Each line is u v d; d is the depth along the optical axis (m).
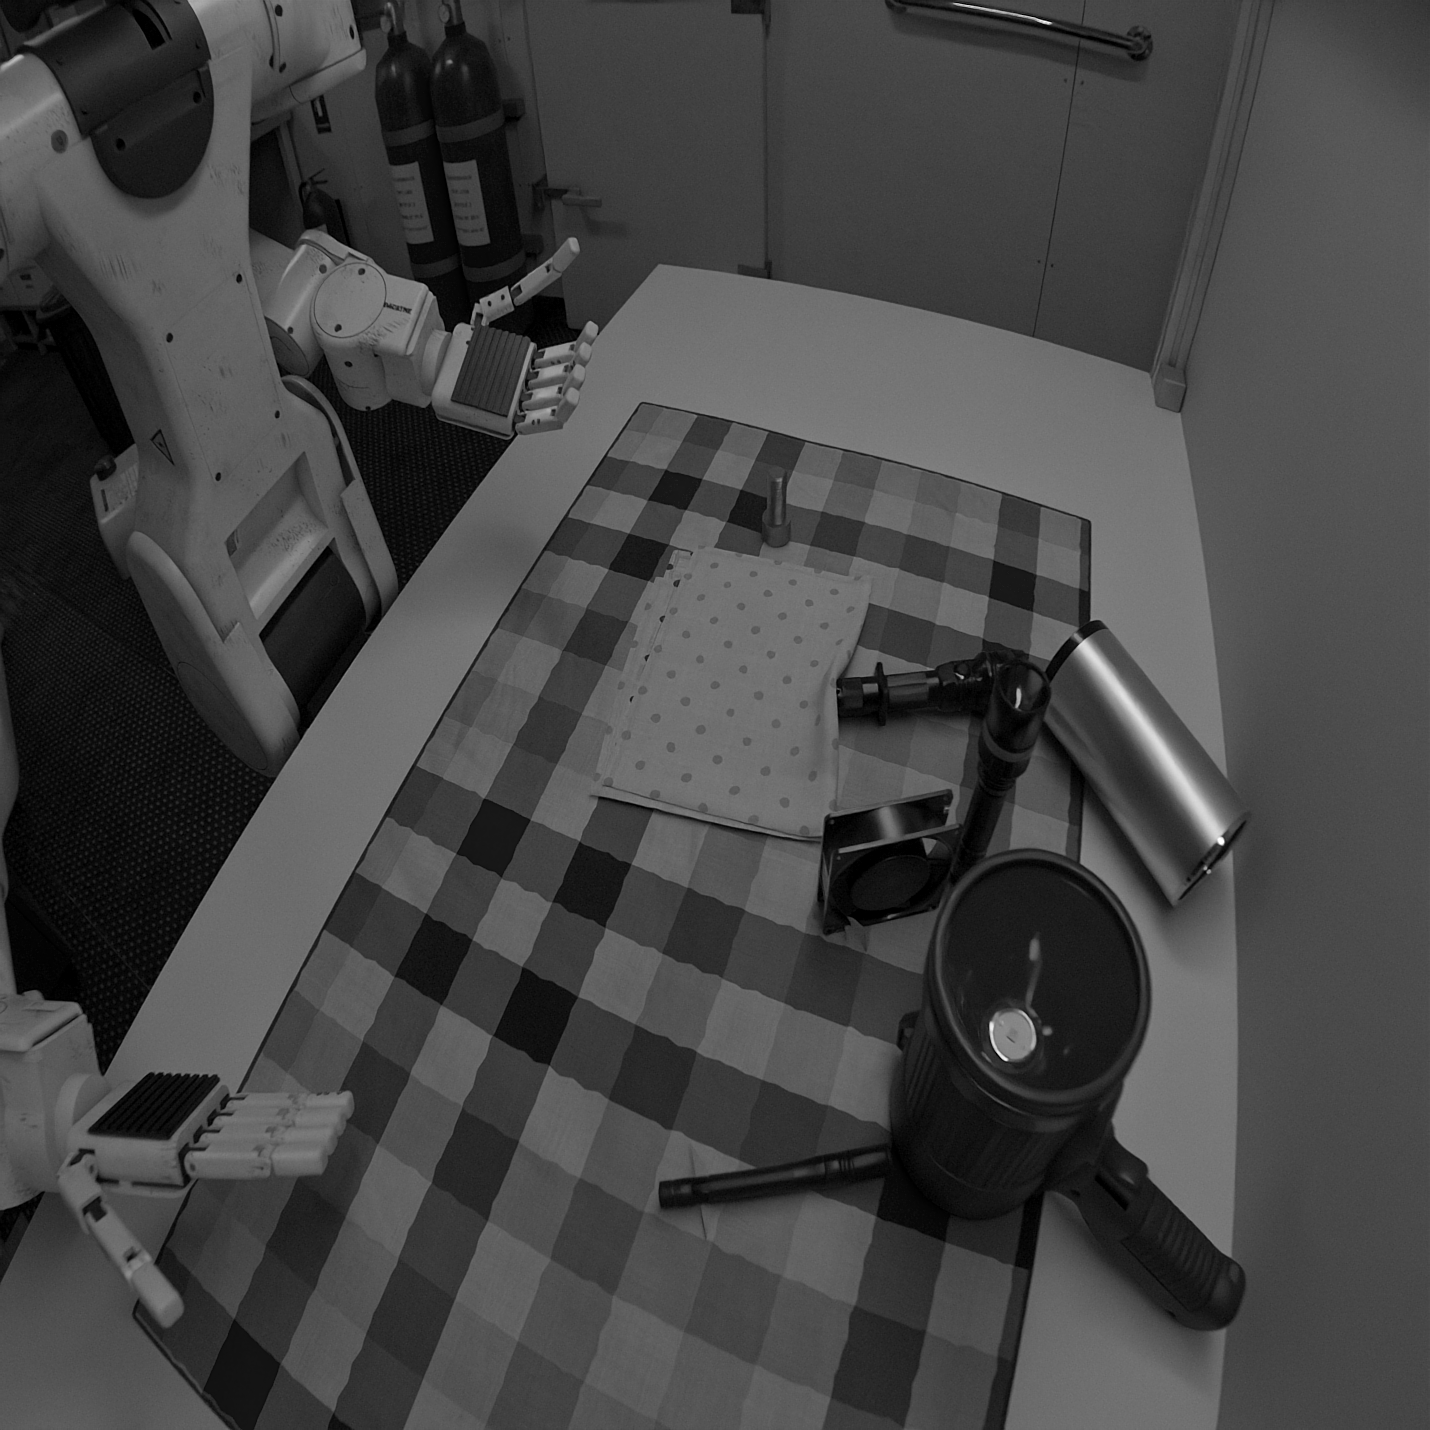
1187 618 0.686
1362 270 0.414
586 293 2.567
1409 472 0.345
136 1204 0.411
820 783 0.583
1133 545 0.749
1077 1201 0.371
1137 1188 0.340
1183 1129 0.426
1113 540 0.754
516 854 0.576
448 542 0.795
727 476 0.830
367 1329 0.382
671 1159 0.446
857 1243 0.411
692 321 1.047
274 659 0.642
